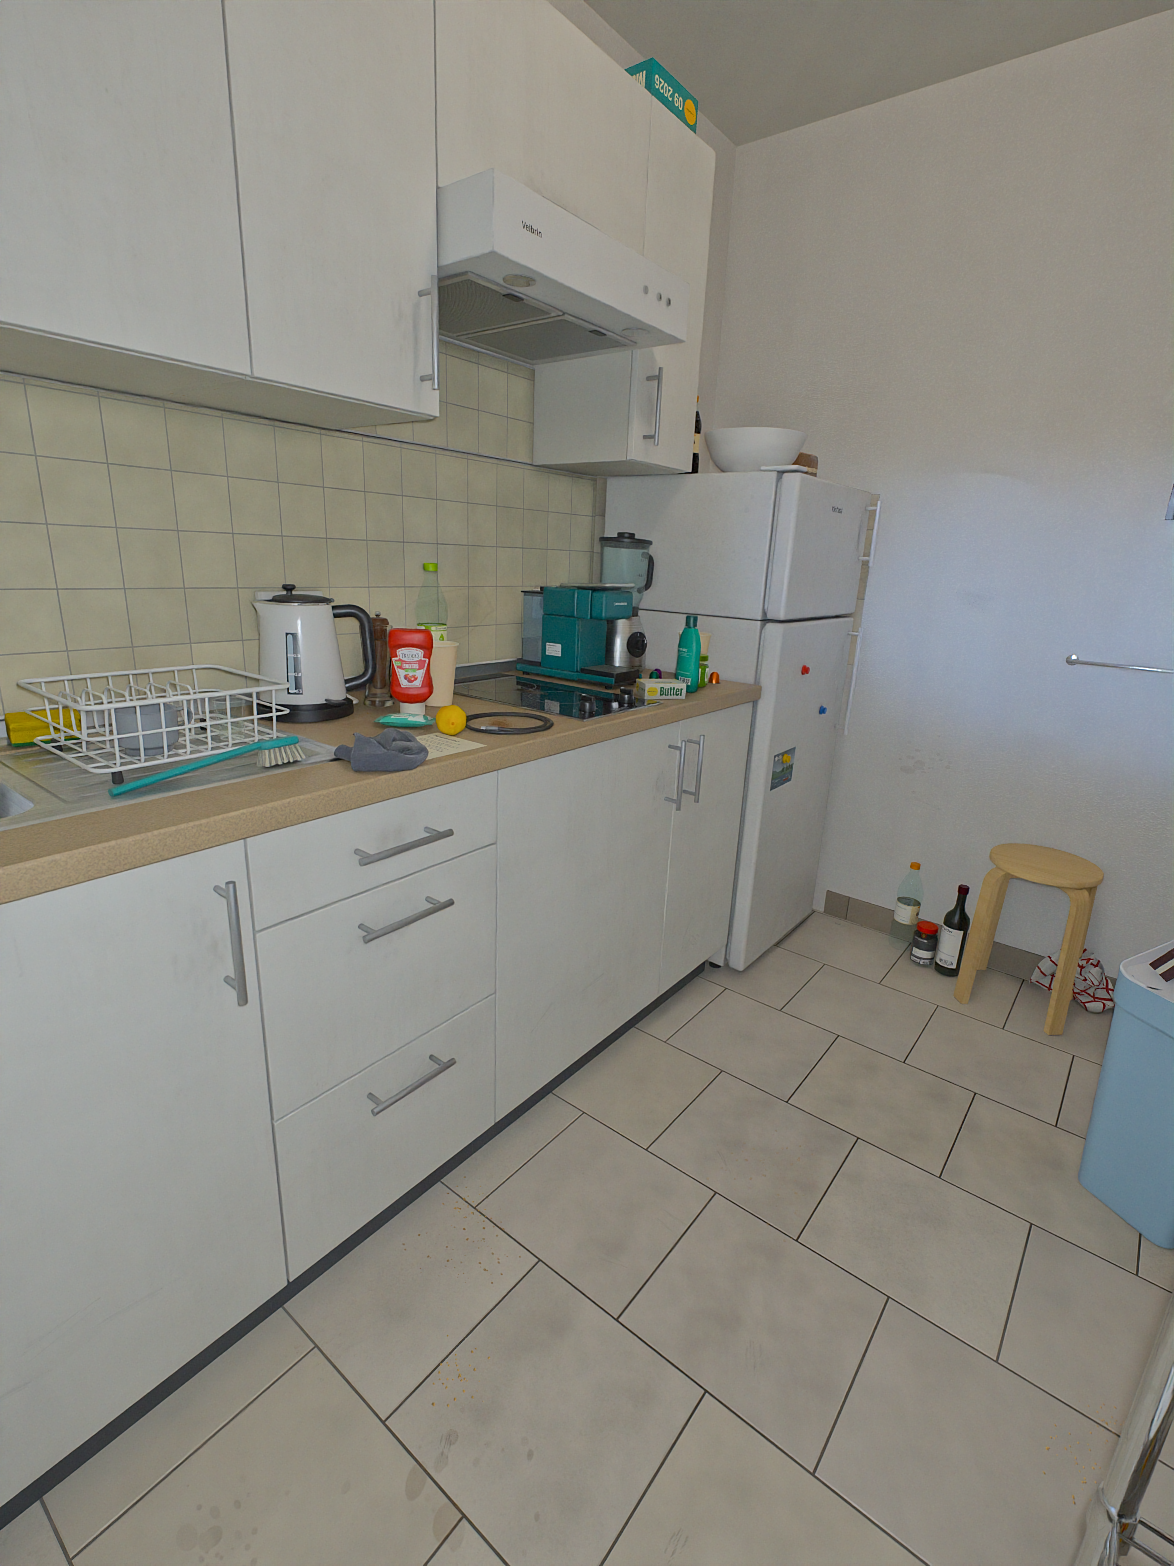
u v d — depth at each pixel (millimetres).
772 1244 1398
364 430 1571
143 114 902
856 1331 1245
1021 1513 1014
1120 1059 1455
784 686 2032
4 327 860
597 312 1467
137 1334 968
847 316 2293
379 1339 1199
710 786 1930
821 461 2428
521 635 2079
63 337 904
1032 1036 2063
